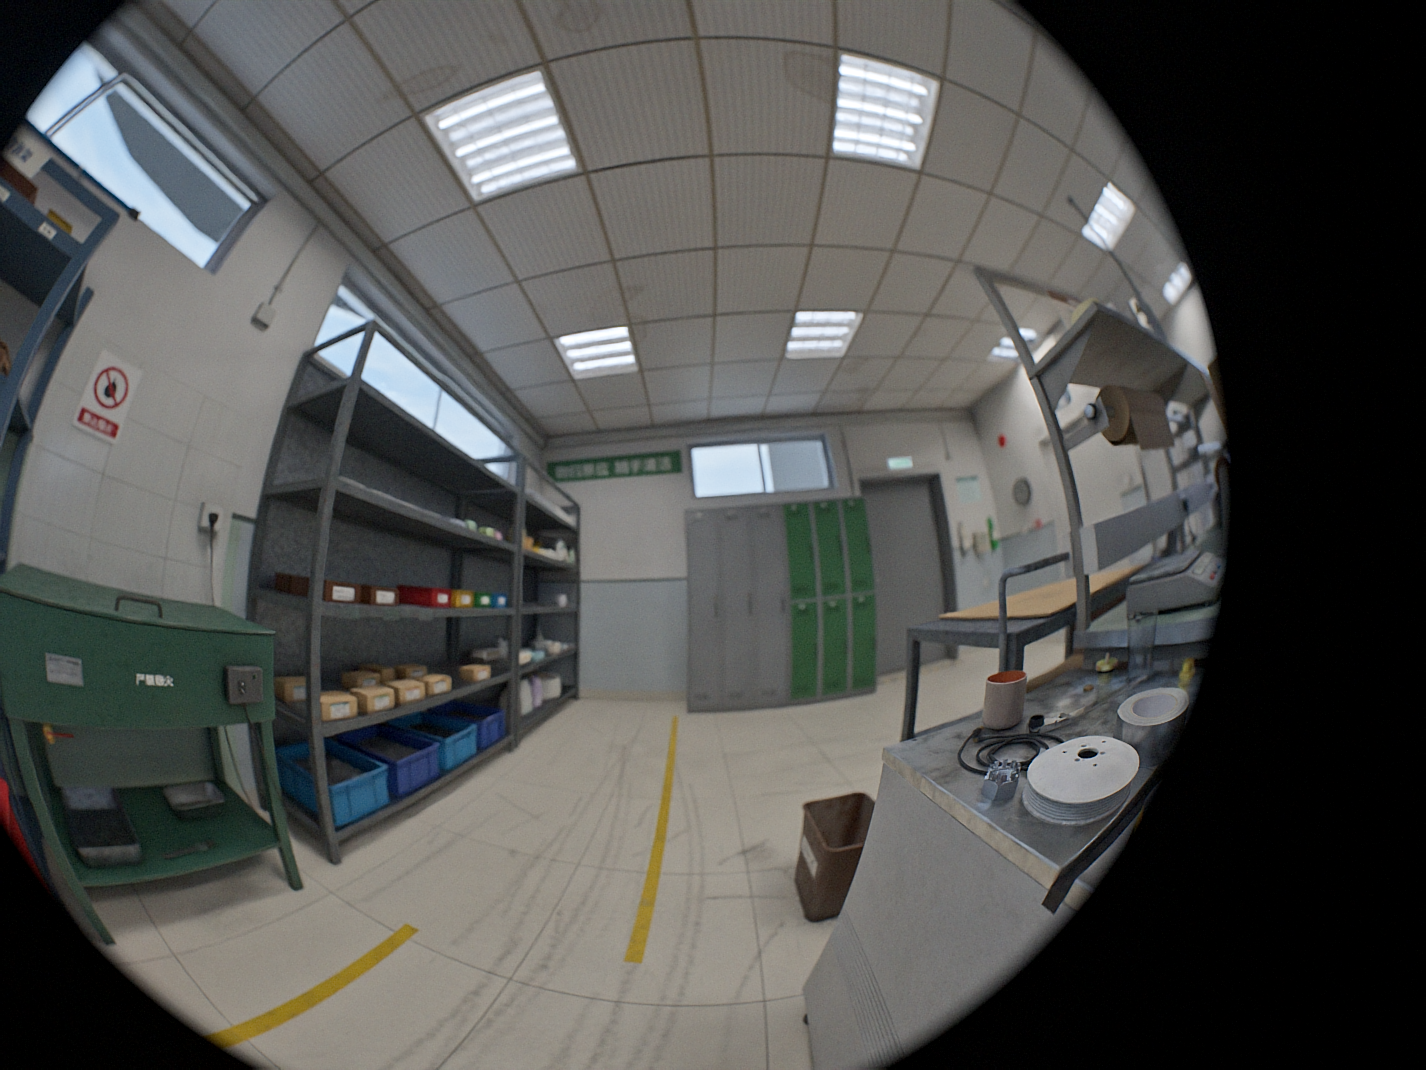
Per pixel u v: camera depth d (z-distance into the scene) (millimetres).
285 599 965
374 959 311
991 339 1721
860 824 606
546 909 645
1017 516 2066
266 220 1031
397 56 694
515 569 2318
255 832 497
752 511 3046
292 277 1250
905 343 2161
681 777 1582
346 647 1495
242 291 1010
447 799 1305
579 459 4165
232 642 610
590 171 1360
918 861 159
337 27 464
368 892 574
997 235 899
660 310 2310
